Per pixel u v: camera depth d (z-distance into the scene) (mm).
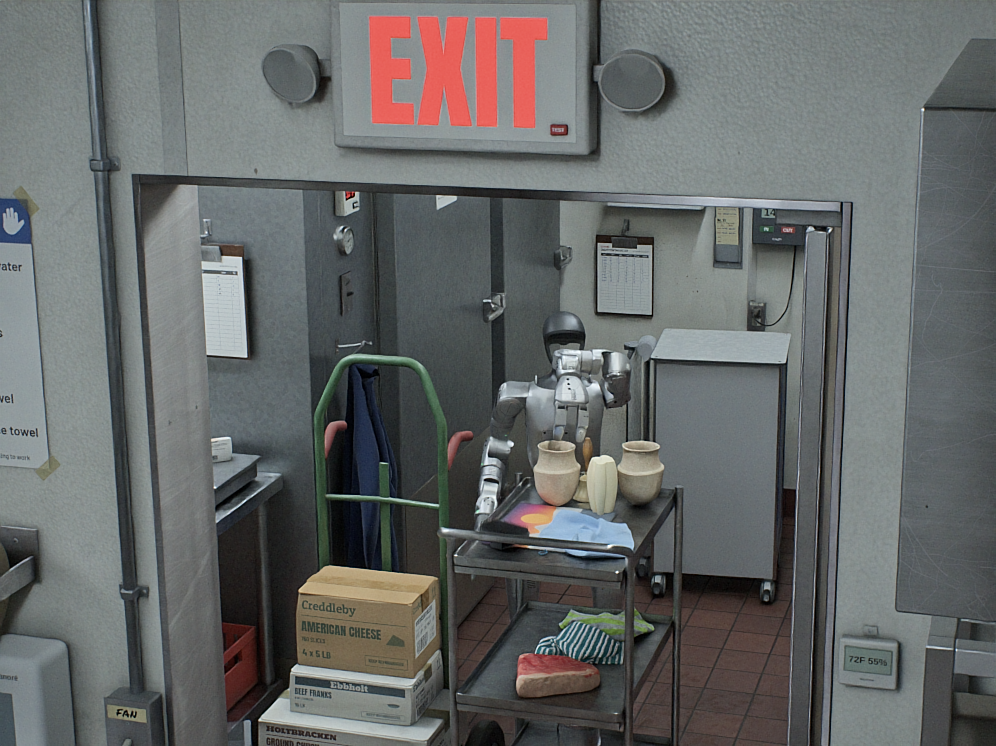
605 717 4065
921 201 979
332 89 2137
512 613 4817
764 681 5539
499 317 6218
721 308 6871
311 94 2145
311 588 4415
